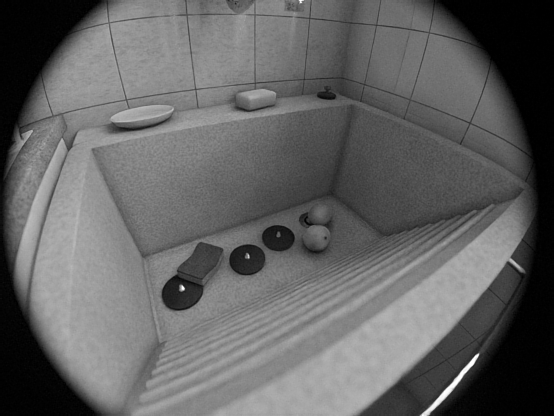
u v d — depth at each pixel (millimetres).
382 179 588
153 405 152
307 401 125
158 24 402
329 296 289
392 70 532
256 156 549
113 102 445
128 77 432
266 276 537
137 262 482
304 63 597
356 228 667
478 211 391
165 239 562
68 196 265
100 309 219
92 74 396
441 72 435
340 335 178
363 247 573
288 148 581
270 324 261
